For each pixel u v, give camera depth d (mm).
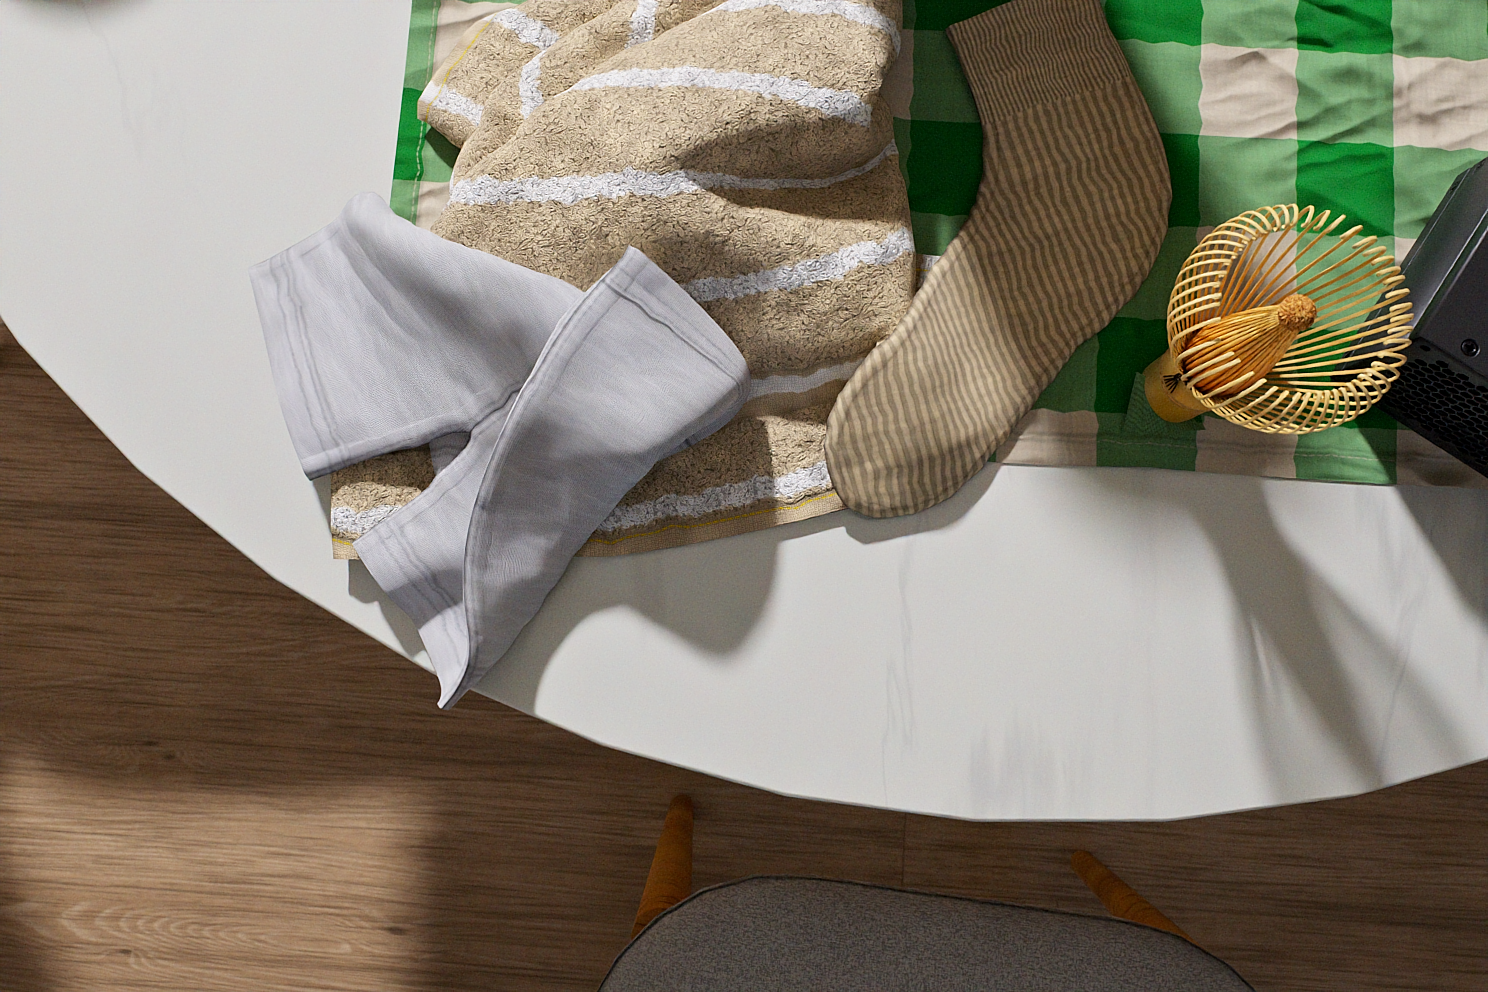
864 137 433
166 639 1197
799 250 429
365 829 1170
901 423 436
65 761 1180
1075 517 456
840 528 456
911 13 484
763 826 1168
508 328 421
